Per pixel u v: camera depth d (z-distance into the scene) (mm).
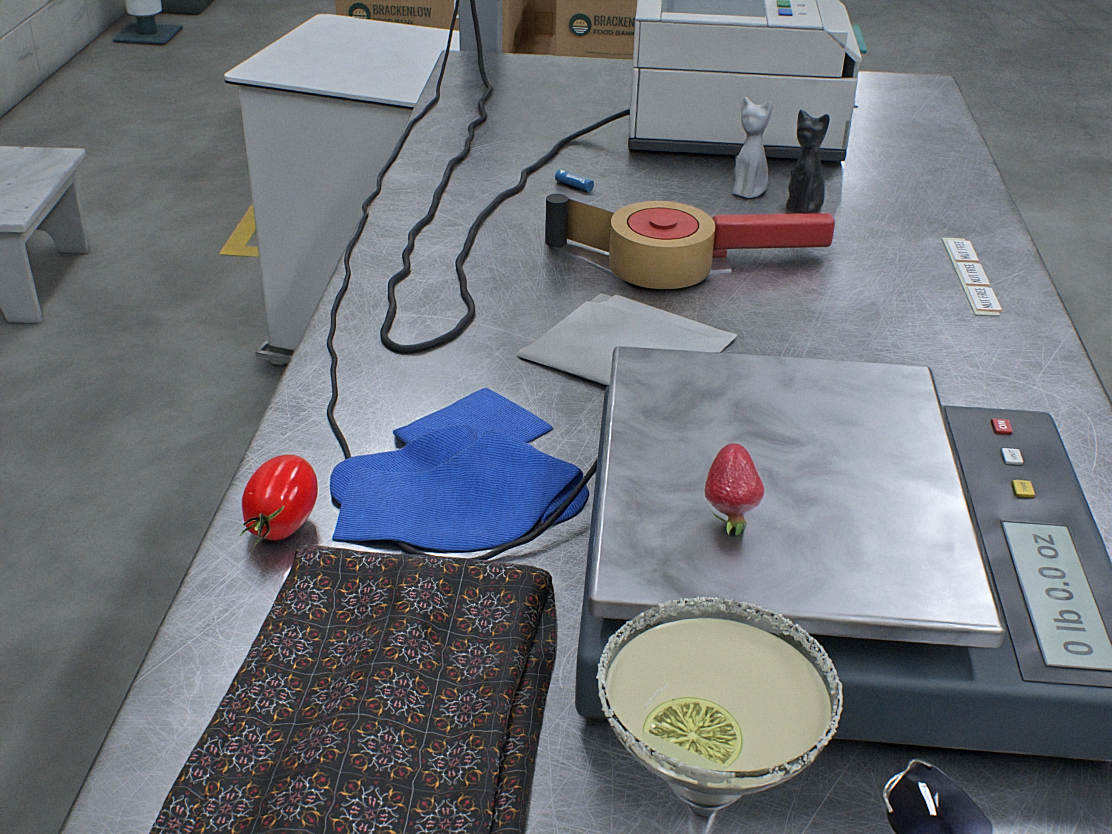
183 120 3779
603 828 775
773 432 929
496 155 1608
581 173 1568
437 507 1017
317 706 834
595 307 1288
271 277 2566
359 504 1011
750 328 1269
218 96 3944
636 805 789
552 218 1377
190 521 2260
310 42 2492
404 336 1242
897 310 1305
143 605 2082
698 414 946
